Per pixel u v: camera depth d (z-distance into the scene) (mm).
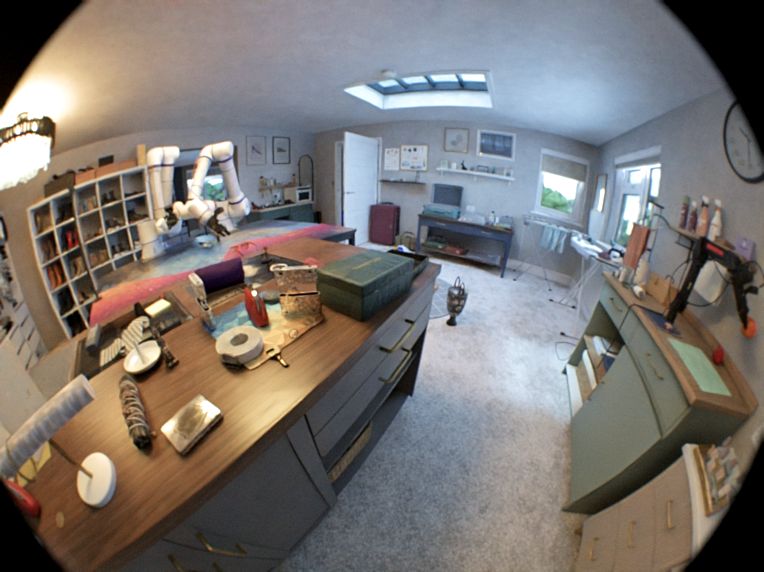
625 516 220
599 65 488
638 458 313
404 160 3759
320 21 748
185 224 5225
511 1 353
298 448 387
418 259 929
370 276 543
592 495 453
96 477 97
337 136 4191
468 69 1297
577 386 1188
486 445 1036
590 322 1207
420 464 976
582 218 2562
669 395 300
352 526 687
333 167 4572
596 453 580
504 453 972
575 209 2701
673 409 254
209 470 206
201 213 1107
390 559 544
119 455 160
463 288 1859
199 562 154
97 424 179
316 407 410
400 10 650
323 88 1960
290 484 398
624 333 734
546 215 2875
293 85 1773
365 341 484
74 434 129
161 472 174
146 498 129
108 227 1549
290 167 4221
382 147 3855
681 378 251
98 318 576
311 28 815
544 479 770
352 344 471
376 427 1079
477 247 3764
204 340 446
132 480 139
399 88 2458
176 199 4956
